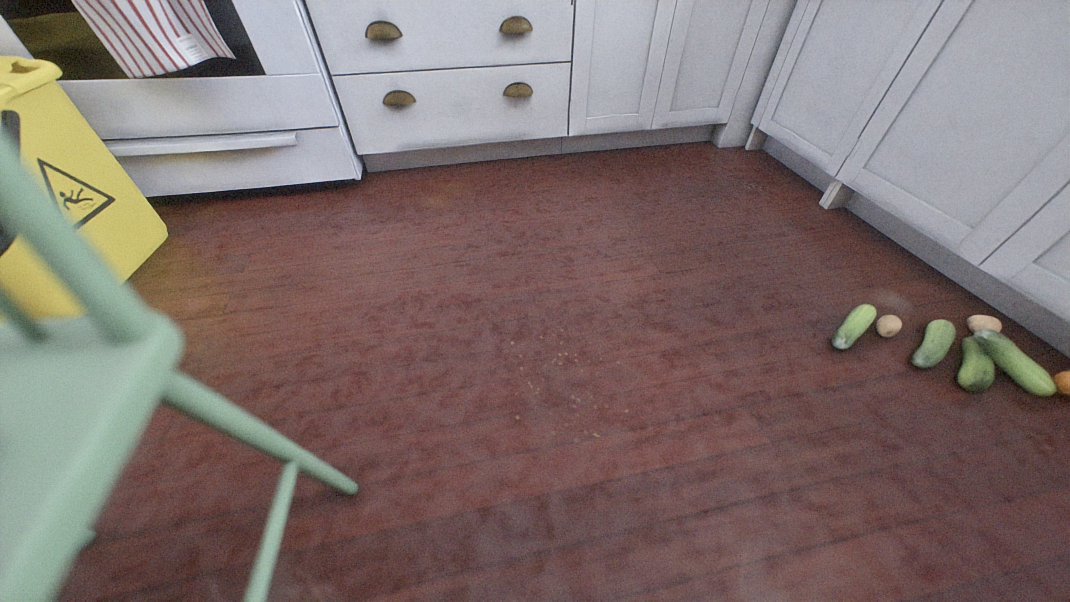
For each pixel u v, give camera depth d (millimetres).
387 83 1231
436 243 1180
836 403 804
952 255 1057
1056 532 646
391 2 1099
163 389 366
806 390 825
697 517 656
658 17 1256
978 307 994
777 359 882
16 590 225
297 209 1312
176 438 756
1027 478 704
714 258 1131
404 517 657
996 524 653
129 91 1071
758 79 1468
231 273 1087
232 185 1289
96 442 280
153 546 633
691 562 611
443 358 886
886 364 872
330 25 1107
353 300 1014
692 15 1279
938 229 1001
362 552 622
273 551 464
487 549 624
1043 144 820
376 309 991
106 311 318
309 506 670
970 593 589
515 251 1153
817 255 1141
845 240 1191
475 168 1509
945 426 771
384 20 1123
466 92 1295
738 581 594
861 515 659
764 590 587
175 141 1165
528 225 1244
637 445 743
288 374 856
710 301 1010
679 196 1368
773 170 1503
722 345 910
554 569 605
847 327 896
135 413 310
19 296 883
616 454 732
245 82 1101
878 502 673
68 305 941
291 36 1052
